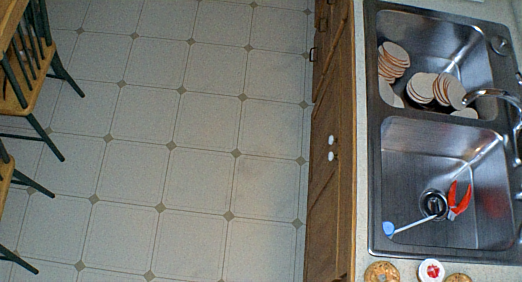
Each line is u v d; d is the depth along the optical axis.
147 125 2.250
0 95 1.759
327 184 1.677
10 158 1.654
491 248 1.266
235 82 2.385
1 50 1.364
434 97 1.534
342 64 1.615
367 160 1.236
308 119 2.327
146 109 2.286
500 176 1.285
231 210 2.106
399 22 1.503
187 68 2.400
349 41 1.427
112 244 2.001
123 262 1.973
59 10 2.509
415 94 1.519
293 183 2.181
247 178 2.174
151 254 1.997
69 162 2.142
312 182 1.956
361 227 1.158
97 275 1.940
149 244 2.014
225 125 2.280
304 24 2.577
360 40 1.403
